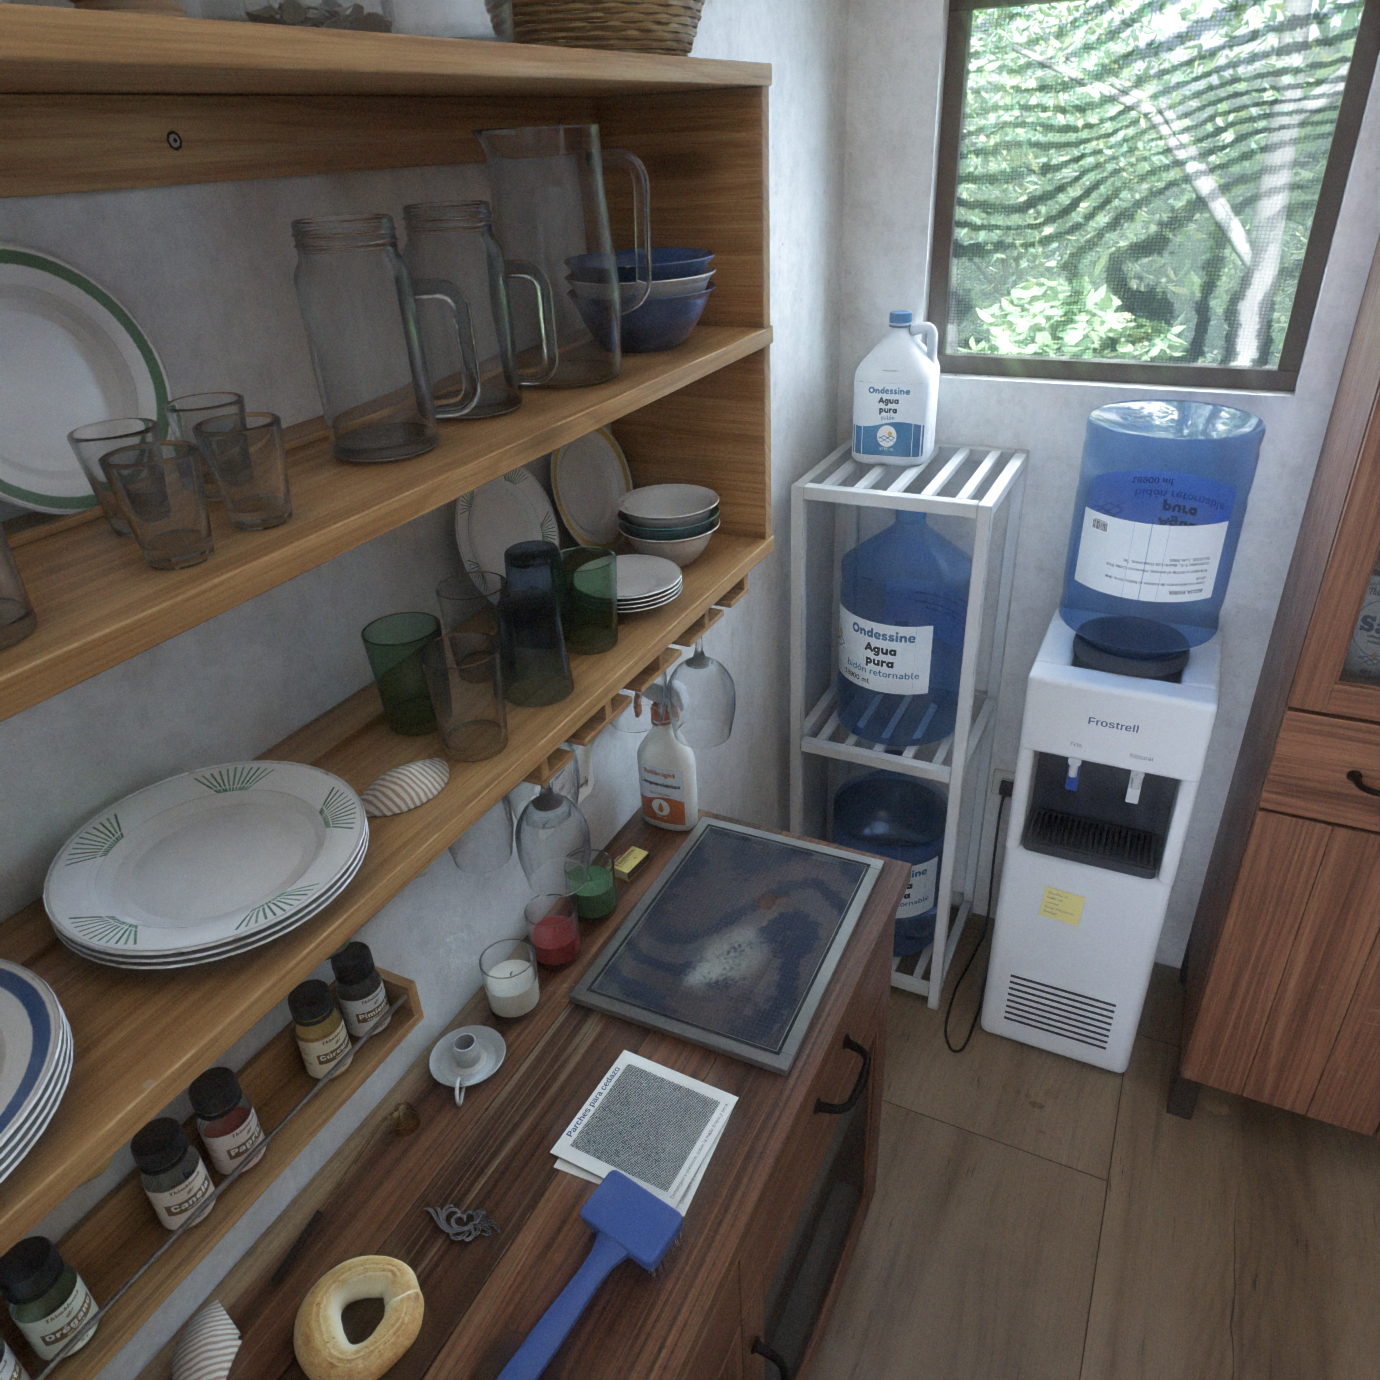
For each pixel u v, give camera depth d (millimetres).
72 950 669
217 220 750
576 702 932
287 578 587
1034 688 1783
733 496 1271
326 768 852
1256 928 1738
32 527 635
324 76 590
